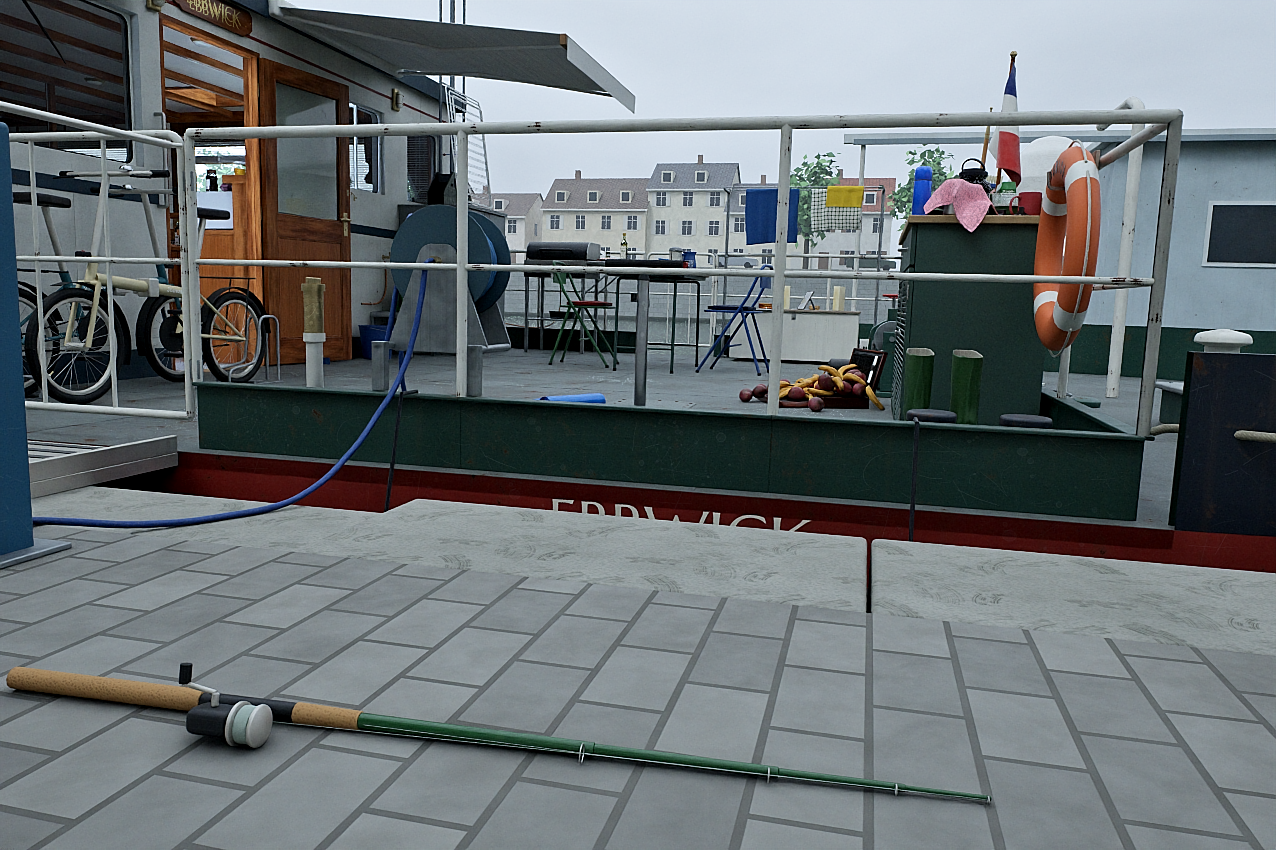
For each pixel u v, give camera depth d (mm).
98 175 3948
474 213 2865
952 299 3375
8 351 1651
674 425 2515
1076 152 2714
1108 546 2220
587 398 4166
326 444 2790
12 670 1131
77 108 9242
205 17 5408
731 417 2473
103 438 3046
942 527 2311
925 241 3373
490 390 4989
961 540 2303
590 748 1006
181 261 2828
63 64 7237
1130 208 5513
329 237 6570
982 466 2330
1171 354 7422
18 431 1681
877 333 5276
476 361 2650
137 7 4936
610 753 1002
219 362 6374
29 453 2753
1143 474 2947
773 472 2464
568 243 8583
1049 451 2286
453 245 2732
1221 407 2127
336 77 6774
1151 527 2199
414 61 7019
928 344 3415
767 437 2456
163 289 4271
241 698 1081
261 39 5934
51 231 4114
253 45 5863
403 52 6739
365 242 7303
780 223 2370
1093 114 2161
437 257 2712
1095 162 2775
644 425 2536
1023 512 2320
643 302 2704
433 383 5294
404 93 7751
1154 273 2179
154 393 4388
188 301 2847
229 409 2859
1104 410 4899
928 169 3492
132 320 5039
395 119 7634
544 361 7433
